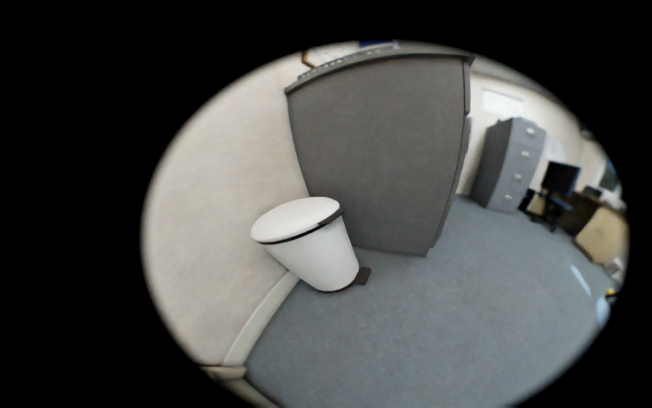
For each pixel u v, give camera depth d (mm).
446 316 309
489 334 217
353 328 289
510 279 385
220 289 136
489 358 143
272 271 319
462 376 117
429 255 564
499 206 1068
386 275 474
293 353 180
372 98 136
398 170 294
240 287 197
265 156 199
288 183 321
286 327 256
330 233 252
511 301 296
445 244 630
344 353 213
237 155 124
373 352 222
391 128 203
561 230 750
